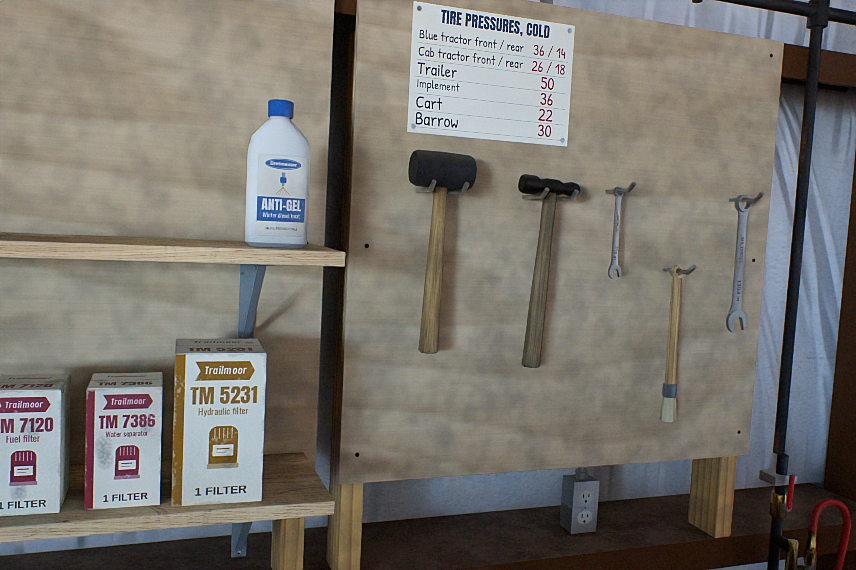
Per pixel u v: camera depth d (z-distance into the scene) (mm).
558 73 1341
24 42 1061
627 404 1456
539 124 1338
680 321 1480
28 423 936
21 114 1068
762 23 1778
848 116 1887
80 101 1091
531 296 1321
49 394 941
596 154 1383
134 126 1118
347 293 1250
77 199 1101
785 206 1816
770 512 1596
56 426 946
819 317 1891
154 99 1124
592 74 1366
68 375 1021
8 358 1090
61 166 1091
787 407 1580
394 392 1293
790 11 1495
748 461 1878
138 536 1421
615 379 1441
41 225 1089
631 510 1718
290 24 1180
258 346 1057
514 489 1672
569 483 1558
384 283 1270
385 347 1281
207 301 1176
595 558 1486
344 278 1307
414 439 1314
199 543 1436
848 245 1883
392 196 1261
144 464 987
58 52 1076
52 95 1078
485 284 1332
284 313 1218
